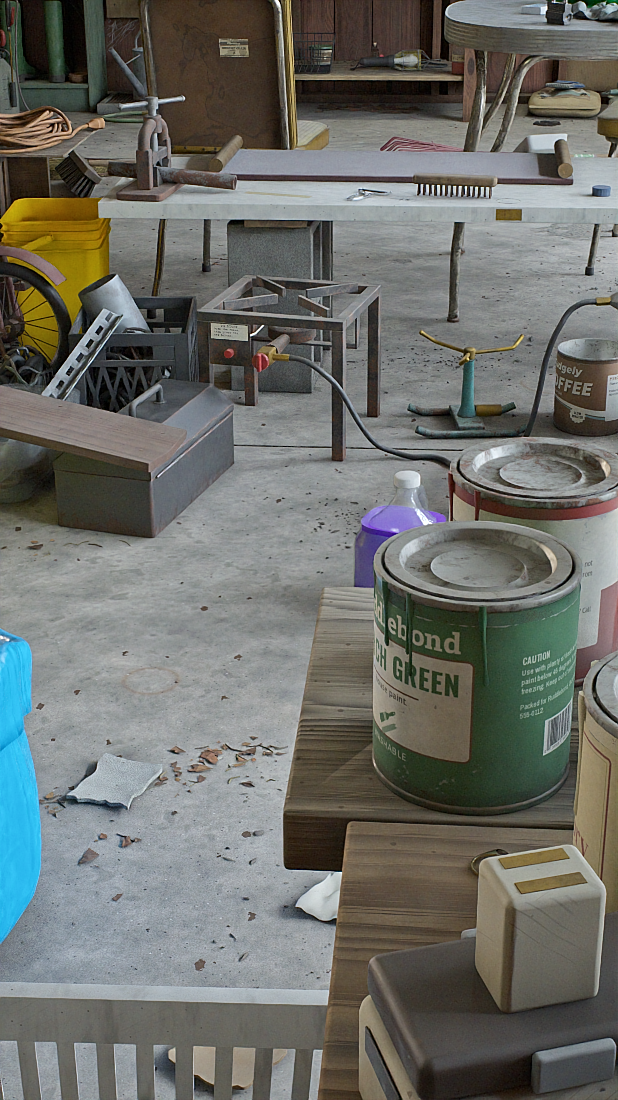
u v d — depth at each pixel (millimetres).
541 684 832
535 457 1009
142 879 2024
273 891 1999
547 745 852
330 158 3996
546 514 931
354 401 3732
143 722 2384
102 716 2401
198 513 3120
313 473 3312
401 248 5116
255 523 3073
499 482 970
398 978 618
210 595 2782
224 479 3284
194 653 2584
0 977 1852
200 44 4099
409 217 3566
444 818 853
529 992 597
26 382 3437
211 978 1847
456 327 4289
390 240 5218
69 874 2035
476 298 4556
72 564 2905
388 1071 609
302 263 3663
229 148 3953
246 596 2777
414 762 854
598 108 7413
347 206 3567
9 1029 1434
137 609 2733
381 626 848
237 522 3078
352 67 7613
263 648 2599
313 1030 1419
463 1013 599
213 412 3238
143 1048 1433
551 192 3676
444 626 813
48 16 7571
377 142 6894
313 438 3505
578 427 3502
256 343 3662
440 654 820
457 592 814
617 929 645
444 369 3952
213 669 2534
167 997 1420
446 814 855
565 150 3879
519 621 810
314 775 892
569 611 830
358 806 863
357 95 7917
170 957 1883
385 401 3731
